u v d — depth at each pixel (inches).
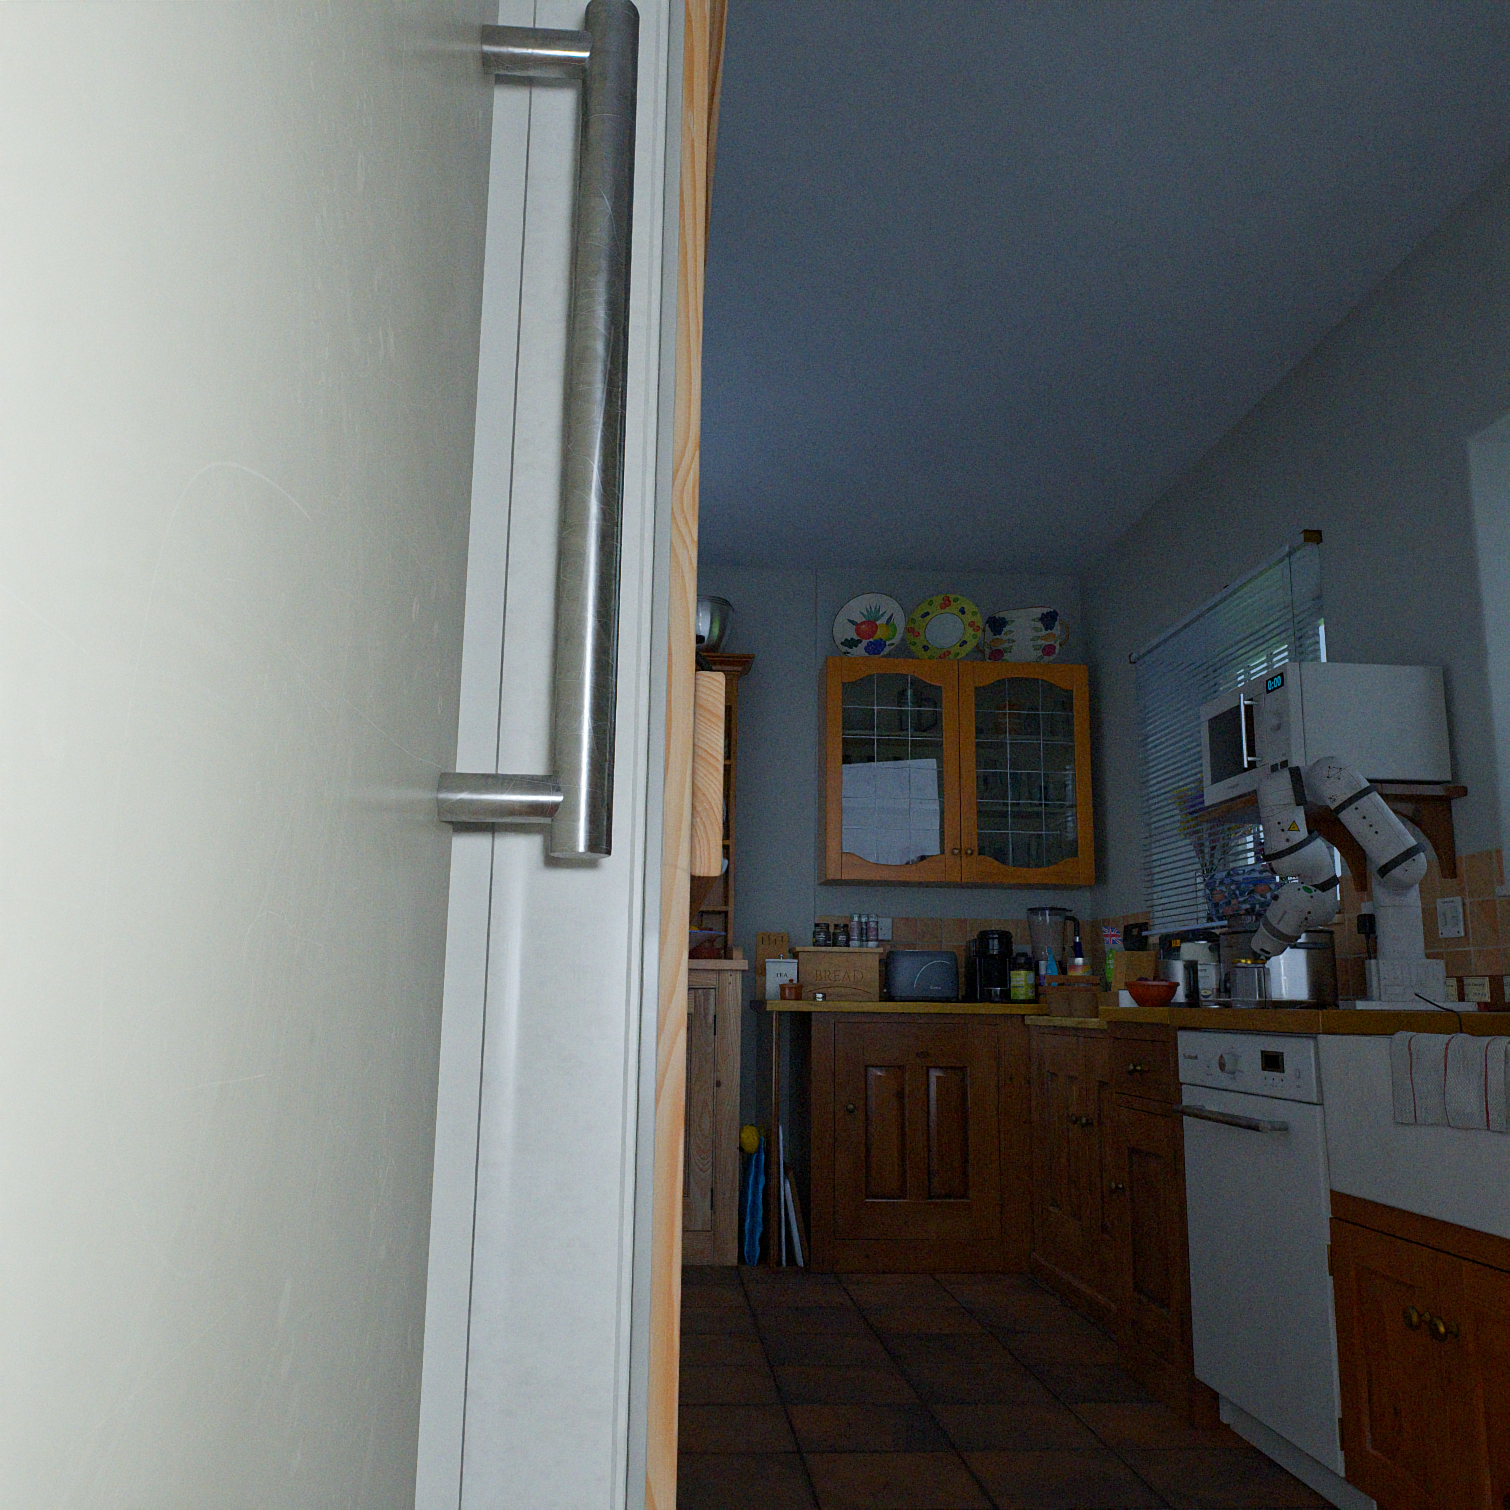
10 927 6.13
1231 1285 102.03
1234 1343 101.24
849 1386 118.93
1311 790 98.52
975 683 200.10
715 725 32.59
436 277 16.97
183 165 8.03
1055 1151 163.33
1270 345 139.78
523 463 23.57
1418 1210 76.57
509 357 24.21
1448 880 113.54
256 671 9.79
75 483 6.67
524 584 23.14
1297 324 135.42
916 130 106.19
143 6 7.36
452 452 18.67
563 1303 21.01
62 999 6.69
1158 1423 109.61
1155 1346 116.87
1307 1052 91.03
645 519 23.75
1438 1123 74.43
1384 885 97.05
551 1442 20.62
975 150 108.55
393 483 14.61
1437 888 115.10
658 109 25.28
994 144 107.76
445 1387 20.90
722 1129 175.48
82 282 6.69
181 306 8.07
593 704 18.48
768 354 143.34
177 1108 8.39
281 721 10.48
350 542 12.66
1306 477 140.88
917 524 193.61
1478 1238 72.15
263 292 9.70
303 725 11.15
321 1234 12.28
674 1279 29.43
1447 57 97.22
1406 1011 89.07
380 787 14.37
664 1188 29.77
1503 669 109.63
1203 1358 106.70
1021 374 146.94
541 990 21.87
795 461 171.86
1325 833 126.98
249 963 9.82
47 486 6.37
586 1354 20.90
